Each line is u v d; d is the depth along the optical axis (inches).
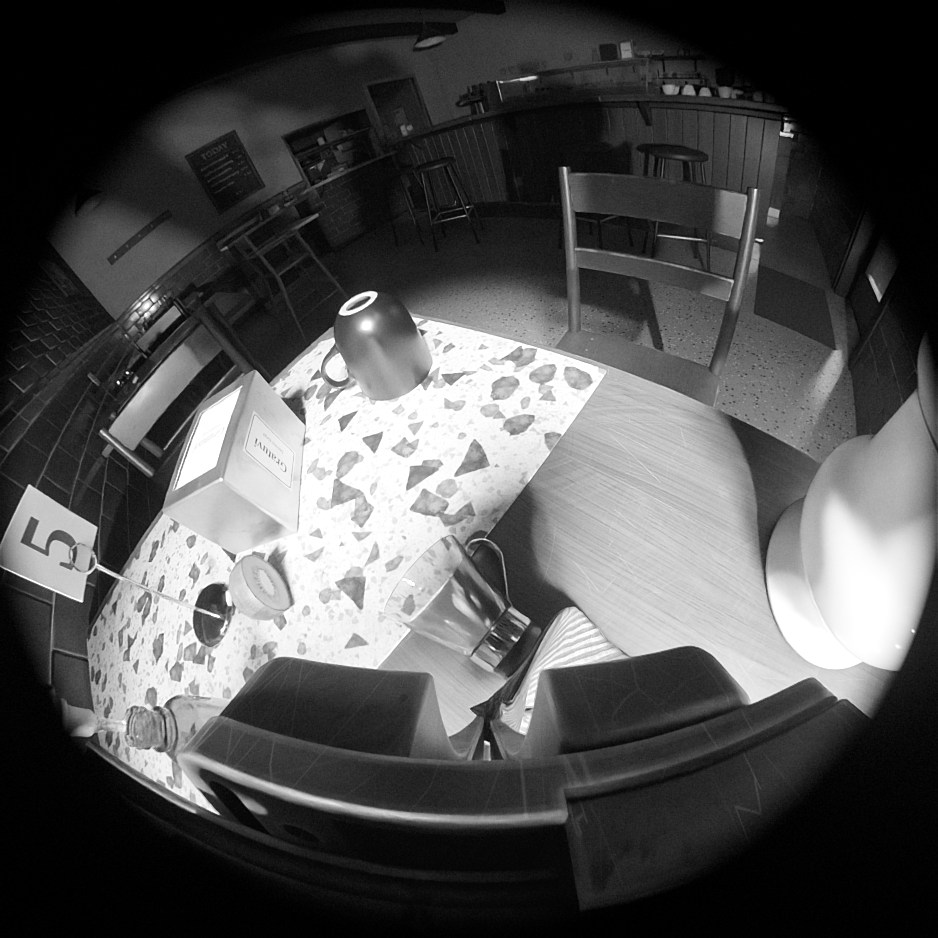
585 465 9.93
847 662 4.02
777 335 45.18
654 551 7.93
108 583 17.40
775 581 6.02
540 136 71.40
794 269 55.07
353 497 11.49
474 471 10.74
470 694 7.21
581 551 8.55
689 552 7.58
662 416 10.07
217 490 8.47
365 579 9.61
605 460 9.83
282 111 81.67
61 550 4.93
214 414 10.90
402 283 91.08
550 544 8.91
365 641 8.51
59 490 17.44
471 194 106.34
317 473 12.67
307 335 90.02
